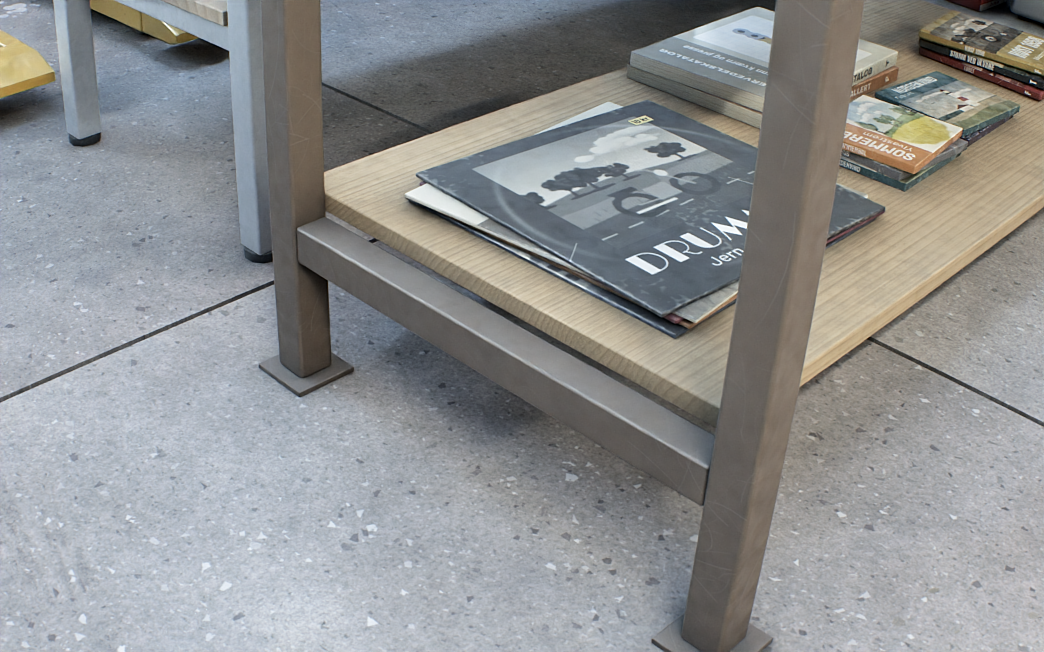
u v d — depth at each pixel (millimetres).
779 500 1140
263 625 980
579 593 1029
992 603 1024
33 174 1653
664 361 965
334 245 1143
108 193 1609
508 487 1143
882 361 1344
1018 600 1027
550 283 1058
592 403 957
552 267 1072
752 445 850
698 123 1313
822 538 1096
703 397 927
